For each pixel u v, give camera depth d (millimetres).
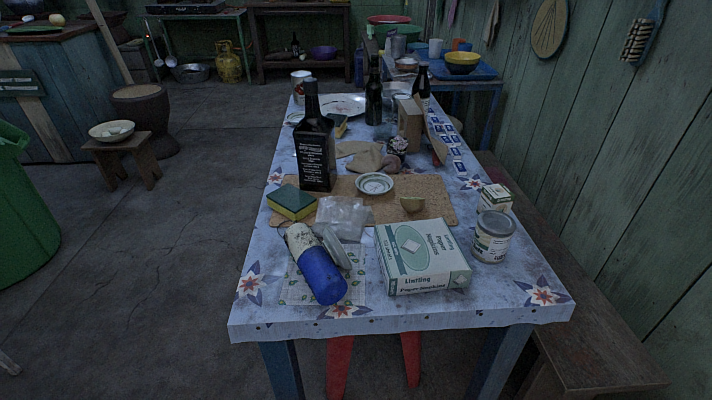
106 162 2084
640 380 794
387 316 581
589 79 1101
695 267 790
